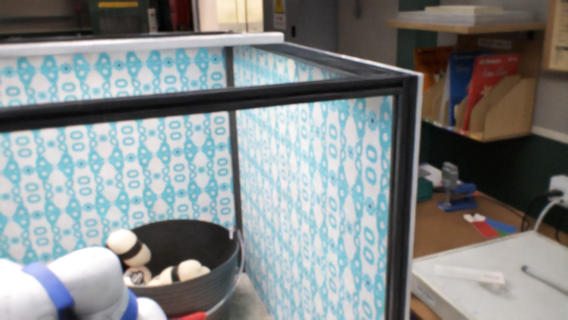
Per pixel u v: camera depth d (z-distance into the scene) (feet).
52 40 3.729
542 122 4.993
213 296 3.654
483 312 3.302
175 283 3.393
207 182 4.561
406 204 1.889
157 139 4.285
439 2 6.192
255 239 4.346
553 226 5.037
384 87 1.726
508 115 4.954
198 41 2.836
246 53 3.845
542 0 4.805
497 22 4.641
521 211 5.407
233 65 4.279
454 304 3.390
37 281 1.972
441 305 3.502
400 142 1.798
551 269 3.795
